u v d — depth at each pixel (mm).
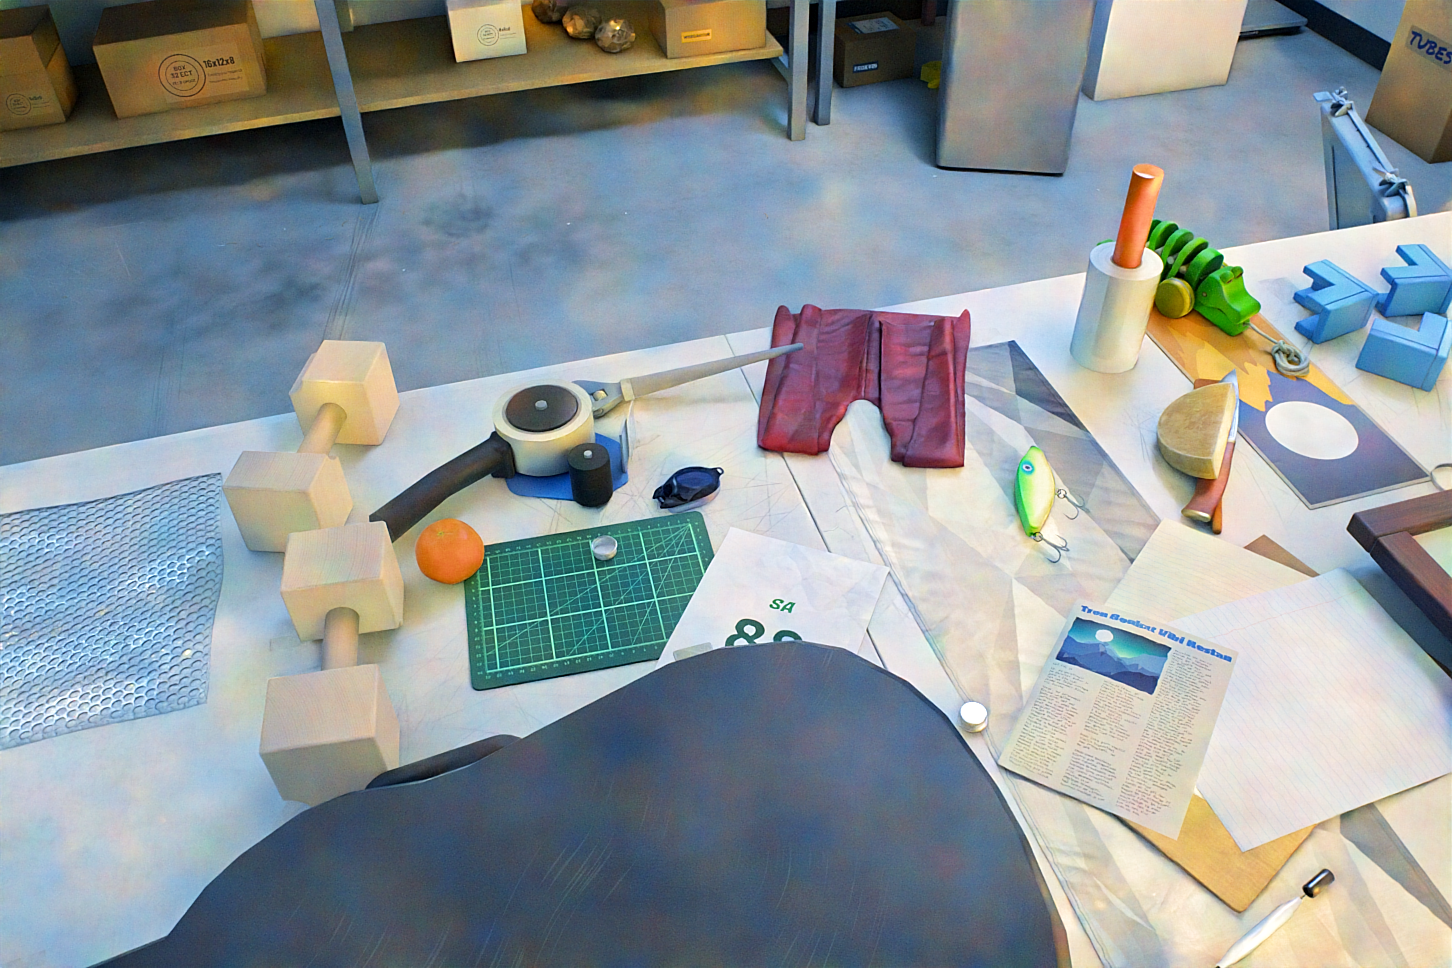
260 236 3094
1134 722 951
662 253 2990
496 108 3658
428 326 2762
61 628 1055
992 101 3142
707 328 2738
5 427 2506
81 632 1051
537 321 2770
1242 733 941
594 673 1011
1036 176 3275
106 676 1013
